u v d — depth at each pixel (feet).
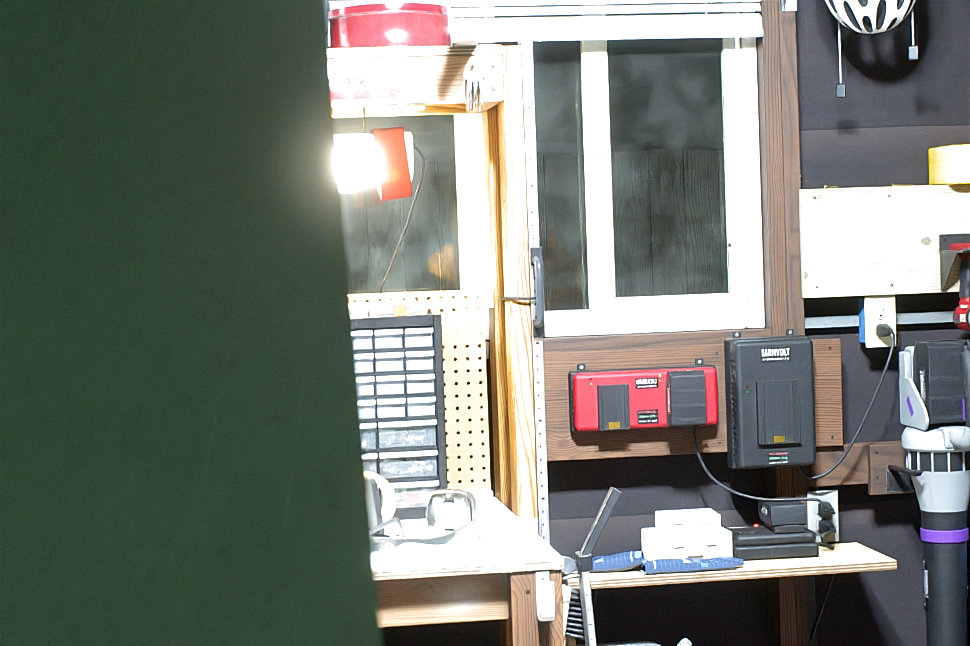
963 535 12.595
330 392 1.134
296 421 1.115
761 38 12.819
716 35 12.669
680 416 12.361
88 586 1.020
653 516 13.106
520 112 11.410
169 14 1.300
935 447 12.445
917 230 12.934
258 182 1.223
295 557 1.059
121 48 1.270
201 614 1.024
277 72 1.288
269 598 1.039
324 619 1.039
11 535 1.028
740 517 13.197
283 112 1.266
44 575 1.018
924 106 13.277
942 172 13.011
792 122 12.842
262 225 1.202
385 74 11.281
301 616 1.037
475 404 12.185
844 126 13.198
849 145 13.209
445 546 10.511
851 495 13.308
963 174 12.824
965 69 13.311
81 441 1.075
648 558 12.544
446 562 9.971
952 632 12.615
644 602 13.120
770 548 12.426
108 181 1.197
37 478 1.054
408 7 11.340
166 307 1.146
